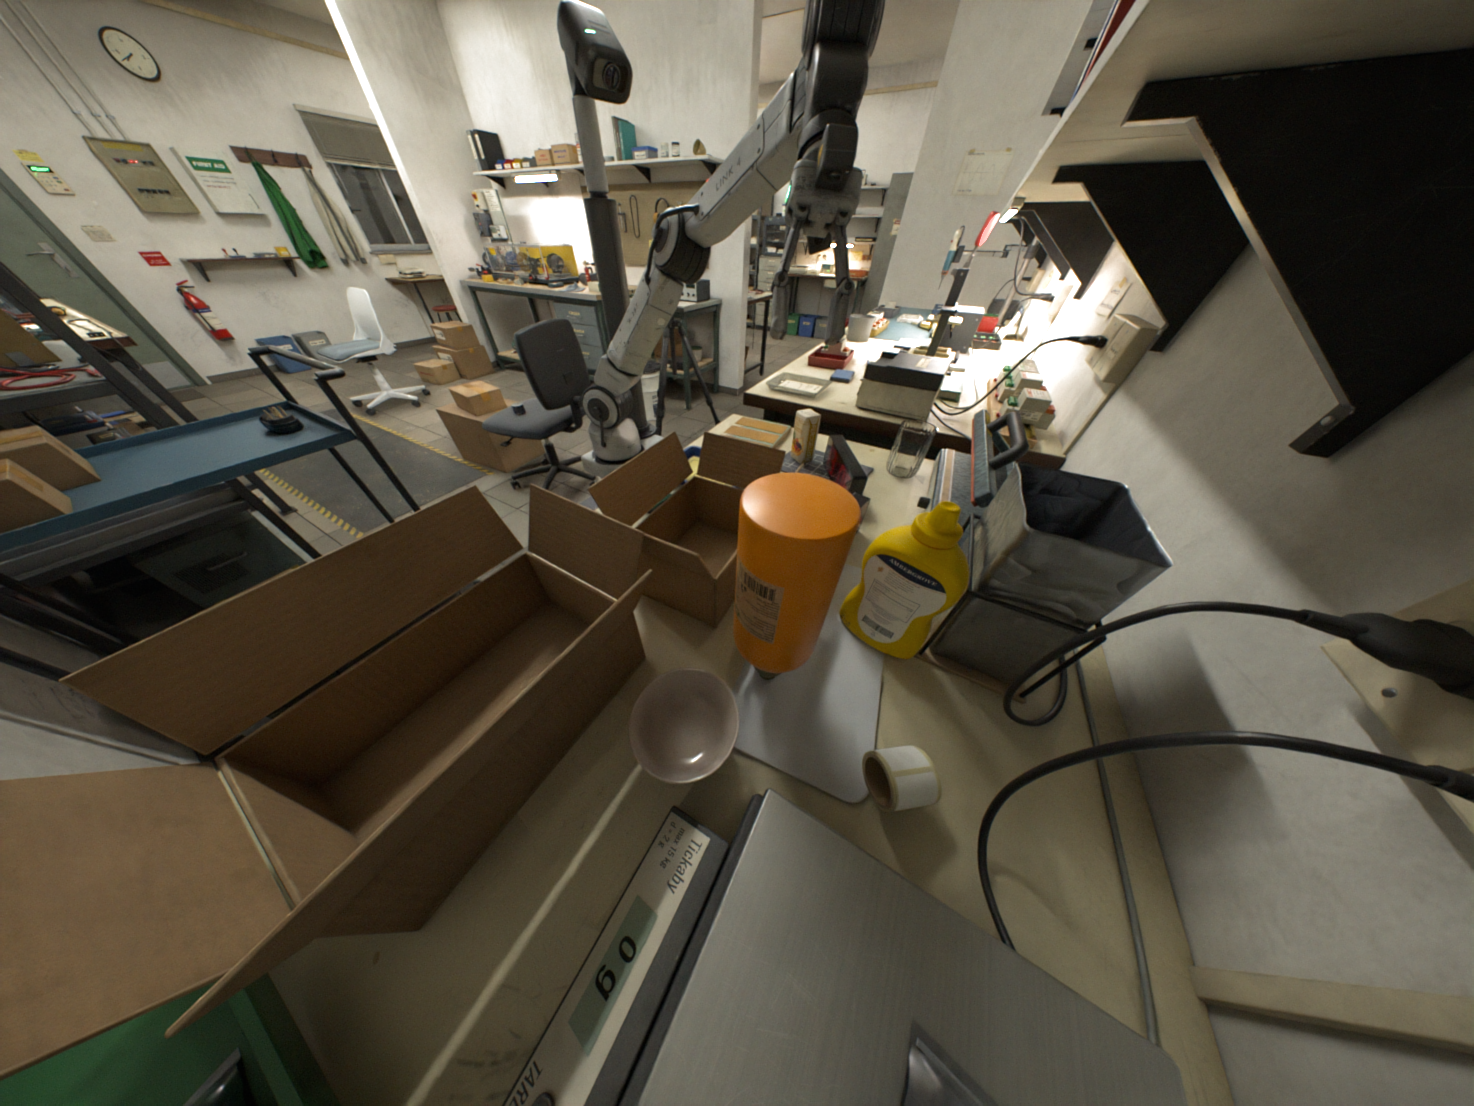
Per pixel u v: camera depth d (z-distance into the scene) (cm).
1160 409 48.7
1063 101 138.9
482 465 240.7
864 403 86.0
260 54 317.3
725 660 39.8
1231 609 19.3
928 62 384.6
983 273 260.5
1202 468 38.4
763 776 31.3
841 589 47.4
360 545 28.9
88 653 105.4
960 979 19.8
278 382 112.4
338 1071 20.1
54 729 75.7
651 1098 16.9
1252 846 23.2
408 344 473.9
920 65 388.3
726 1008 18.9
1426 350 22.7
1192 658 31.6
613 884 26.0
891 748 30.2
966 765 32.2
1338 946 18.6
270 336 375.1
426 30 279.7
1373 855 18.7
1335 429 26.2
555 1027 20.2
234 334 355.7
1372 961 17.5
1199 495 37.4
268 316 369.6
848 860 23.5
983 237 99.4
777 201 518.6
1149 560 26.5
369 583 29.4
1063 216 91.5
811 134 25.4
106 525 103.9
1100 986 22.8
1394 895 17.7
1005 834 28.5
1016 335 152.0
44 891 14.7
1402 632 16.7
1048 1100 17.0
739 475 49.3
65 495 76.0
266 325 370.5
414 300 463.6
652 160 250.1
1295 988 19.0
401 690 32.7
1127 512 30.7
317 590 27.1
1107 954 23.8
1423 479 22.2
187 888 17.1
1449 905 16.2
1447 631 16.6
